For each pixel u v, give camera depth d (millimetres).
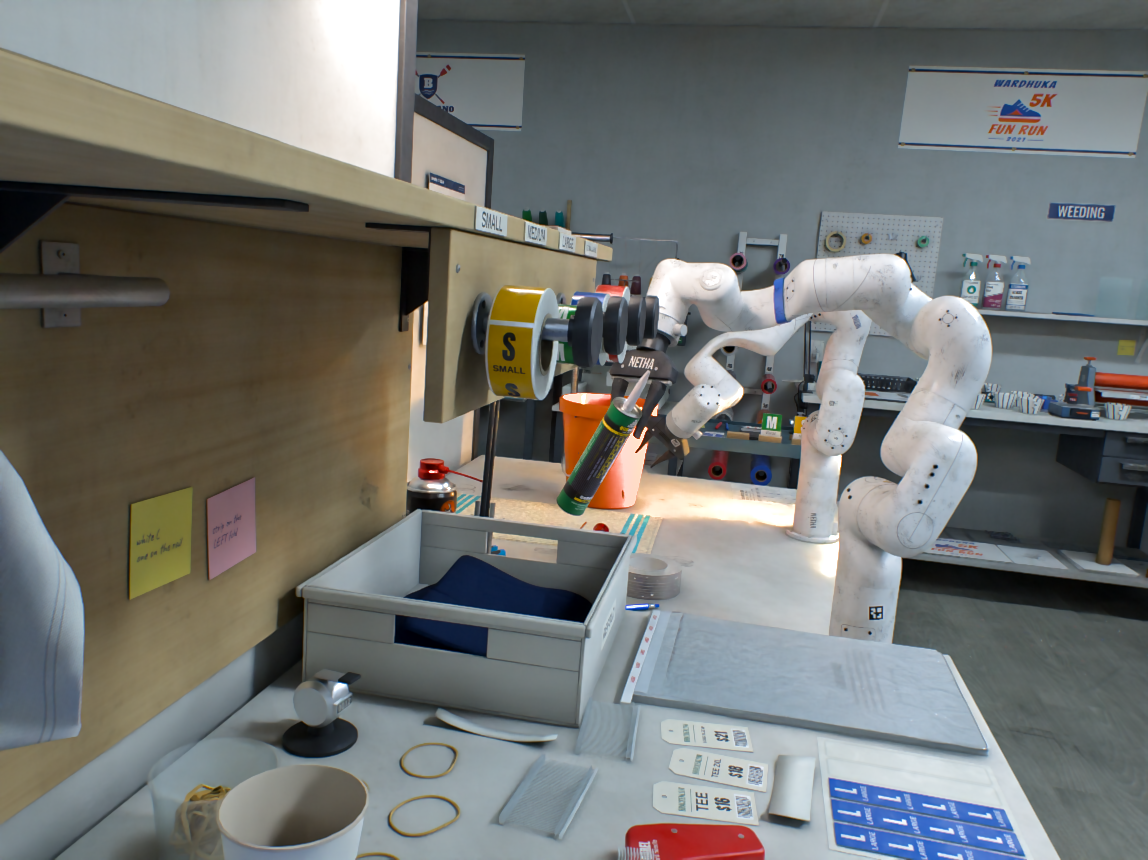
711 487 2673
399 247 1149
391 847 694
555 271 858
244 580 861
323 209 469
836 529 2186
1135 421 3966
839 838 745
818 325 4771
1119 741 2905
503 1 4518
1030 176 4497
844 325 2063
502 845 705
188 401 746
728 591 1758
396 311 1159
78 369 621
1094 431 3886
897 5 4166
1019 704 3116
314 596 922
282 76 882
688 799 786
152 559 719
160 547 727
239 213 585
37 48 592
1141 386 4094
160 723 794
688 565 1904
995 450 4714
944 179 4573
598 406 2239
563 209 4962
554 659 889
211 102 776
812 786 820
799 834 749
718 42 4684
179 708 819
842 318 2050
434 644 983
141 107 269
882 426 4805
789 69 4637
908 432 1315
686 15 4529
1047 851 753
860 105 4597
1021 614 4039
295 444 931
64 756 648
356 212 473
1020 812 808
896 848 738
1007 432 4690
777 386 4879
